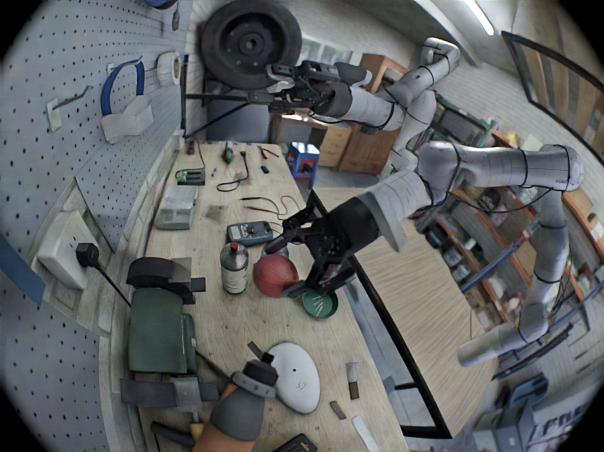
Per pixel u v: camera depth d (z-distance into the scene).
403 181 0.260
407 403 0.940
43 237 0.110
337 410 0.328
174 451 0.165
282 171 0.998
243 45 0.892
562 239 0.163
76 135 0.148
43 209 0.100
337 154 2.838
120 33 0.147
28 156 0.062
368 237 0.260
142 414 0.198
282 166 1.037
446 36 1.112
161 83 0.413
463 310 0.584
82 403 0.072
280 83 2.296
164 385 0.176
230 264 0.385
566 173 0.120
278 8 0.698
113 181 0.290
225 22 0.691
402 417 0.855
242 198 0.756
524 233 0.990
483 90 1.393
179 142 0.812
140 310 0.246
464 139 1.845
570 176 0.113
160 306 0.270
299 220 0.320
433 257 0.769
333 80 0.236
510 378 0.972
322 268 0.264
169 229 0.566
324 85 0.253
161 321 0.254
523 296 1.093
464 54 1.242
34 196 0.082
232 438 0.111
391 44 2.067
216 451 0.096
